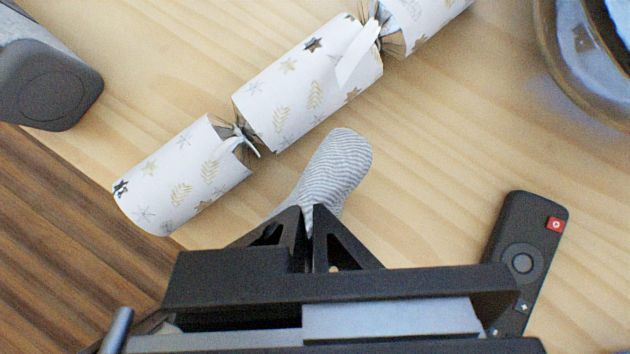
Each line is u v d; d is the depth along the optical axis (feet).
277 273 0.263
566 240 0.765
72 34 0.870
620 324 0.748
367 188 0.800
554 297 0.760
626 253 0.755
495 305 0.256
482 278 0.244
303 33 0.831
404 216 0.791
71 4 0.875
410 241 0.787
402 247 0.788
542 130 0.781
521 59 0.793
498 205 0.779
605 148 0.770
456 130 0.794
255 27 0.839
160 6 0.859
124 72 0.855
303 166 0.813
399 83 0.809
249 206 0.816
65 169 2.927
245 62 0.836
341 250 0.388
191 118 0.837
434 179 0.791
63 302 2.865
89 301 2.850
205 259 0.279
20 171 2.953
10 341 2.876
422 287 0.243
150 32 0.857
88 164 0.848
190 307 0.251
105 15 0.867
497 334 0.712
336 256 0.419
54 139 0.858
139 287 2.829
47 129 0.786
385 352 0.214
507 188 0.779
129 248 2.853
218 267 0.272
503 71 0.794
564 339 0.754
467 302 0.240
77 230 2.891
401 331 0.230
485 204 0.781
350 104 0.814
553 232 0.719
